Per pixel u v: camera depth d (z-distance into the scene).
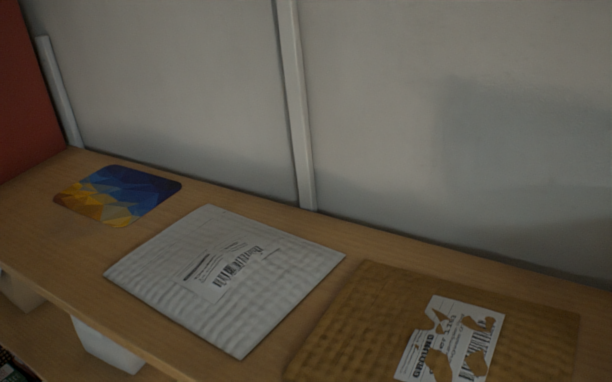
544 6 0.357
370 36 0.453
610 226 0.413
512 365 0.355
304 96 0.524
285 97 0.547
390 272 0.474
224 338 0.421
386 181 0.528
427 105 0.457
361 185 0.550
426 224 0.527
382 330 0.405
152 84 0.663
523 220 0.459
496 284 0.451
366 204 0.560
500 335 0.380
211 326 0.433
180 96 0.644
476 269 0.472
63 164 0.778
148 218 0.610
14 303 0.955
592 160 0.395
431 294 0.436
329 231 0.551
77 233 0.594
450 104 0.443
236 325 0.431
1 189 0.723
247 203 0.619
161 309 0.461
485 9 0.384
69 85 0.786
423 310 0.416
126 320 0.455
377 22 0.442
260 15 0.509
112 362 0.798
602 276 0.440
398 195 0.528
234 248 0.507
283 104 0.553
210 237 0.543
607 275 0.436
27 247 0.577
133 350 0.433
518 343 0.375
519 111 0.410
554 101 0.389
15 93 0.728
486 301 0.423
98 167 0.754
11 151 0.742
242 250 0.504
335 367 0.382
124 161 0.763
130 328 0.445
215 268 0.481
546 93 0.390
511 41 0.385
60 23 0.715
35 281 0.517
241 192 0.673
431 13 0.410
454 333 0.379
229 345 0.415
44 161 0.797
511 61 0.393
